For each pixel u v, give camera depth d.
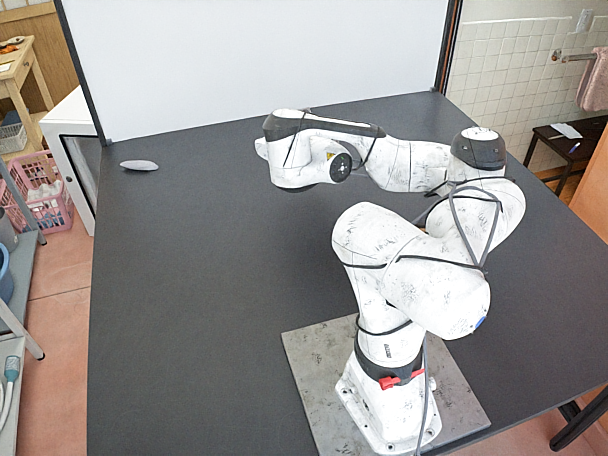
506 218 0.682
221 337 0.940
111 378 0.864
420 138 1.521
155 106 1.495
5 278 1.745
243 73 1.515
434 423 0.770
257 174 1.372
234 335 0.944
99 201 1.285
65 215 2.237
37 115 2.837
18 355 1.536
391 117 1.630
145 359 0.899
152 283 1.052
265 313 0.987
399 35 1.591
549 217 1.213
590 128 2.352
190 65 1.438
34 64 2.630
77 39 1.267
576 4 1.909
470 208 0.652
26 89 2.832
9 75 2.116
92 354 0.905
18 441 1.461
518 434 1.485
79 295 1.975
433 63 1.717
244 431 0.788
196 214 1.236
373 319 0.665
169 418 0.805
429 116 1.636
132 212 1.246
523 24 1.890
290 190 0.964
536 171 2.648
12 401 1.399
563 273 1.058
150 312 0.988
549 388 0.834
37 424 1.515
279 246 1.141
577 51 2.098
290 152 0.911
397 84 1.735
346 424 0.782
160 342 0.930
